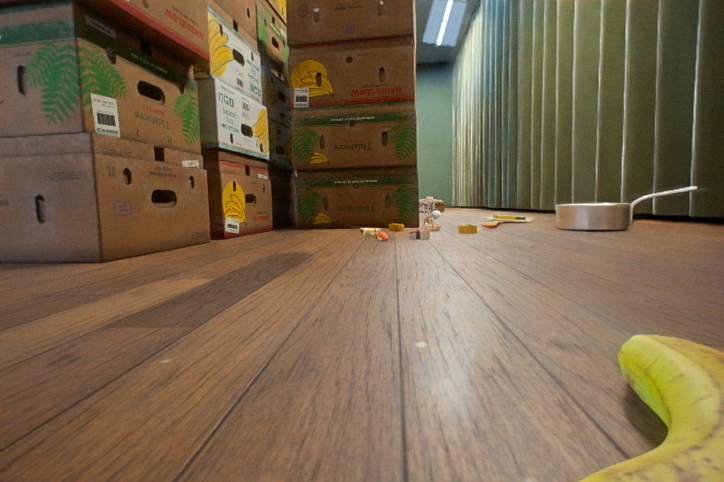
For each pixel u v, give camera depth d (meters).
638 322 0.311
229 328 0.324
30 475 0.149
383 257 0.726
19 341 0.305
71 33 0.729
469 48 4.980
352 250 0.850
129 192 0.823
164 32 0.895
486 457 0.152
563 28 2.264
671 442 0.109
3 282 0.570
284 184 1.907
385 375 0.227
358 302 0.398
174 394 0.211
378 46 1.537
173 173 0.968
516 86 3.182
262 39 1.697
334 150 1.586
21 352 0.281
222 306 0.397
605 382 0.211
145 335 0.312
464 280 0.495
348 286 0.477
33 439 0.173
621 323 0.310
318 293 0.444
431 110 6.467
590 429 0.169
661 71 1.420
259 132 1.498
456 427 0.173
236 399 0.204
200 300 0.426
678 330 0.290
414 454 0.155
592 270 0.539
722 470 0.094
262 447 0.163
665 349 0.166
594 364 0.235
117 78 0.822
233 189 1.309
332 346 0.276
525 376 0.221
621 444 0.158
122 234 0.804
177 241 0.982
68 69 0.736
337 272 0.578
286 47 1.990
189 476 0.146
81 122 0.742
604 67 1.837
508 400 0.195
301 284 0.497
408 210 1.575
